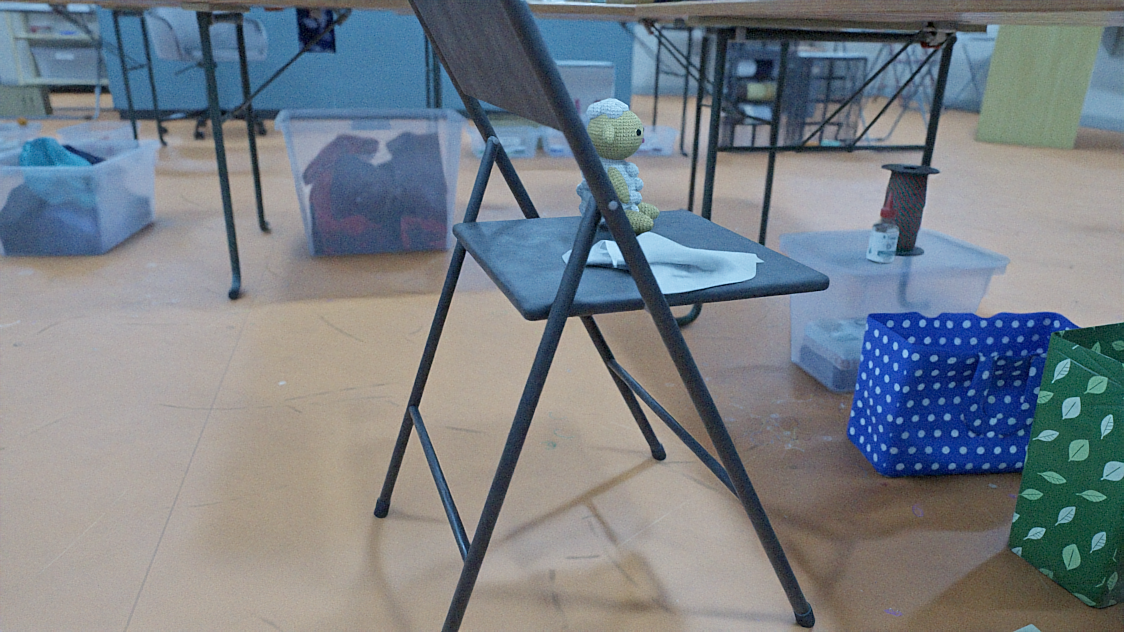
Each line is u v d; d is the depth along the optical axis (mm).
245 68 2459
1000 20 1268
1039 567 1090
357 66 5564
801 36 1745
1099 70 6454
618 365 1217
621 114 968
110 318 1901
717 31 1710
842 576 1073
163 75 5290
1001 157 4816
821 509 1222
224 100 5435
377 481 1263
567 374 1667
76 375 1600
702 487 1271
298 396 1538
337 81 5568
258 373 1631
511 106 793
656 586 1044
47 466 1278
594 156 661
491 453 1354
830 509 1222
